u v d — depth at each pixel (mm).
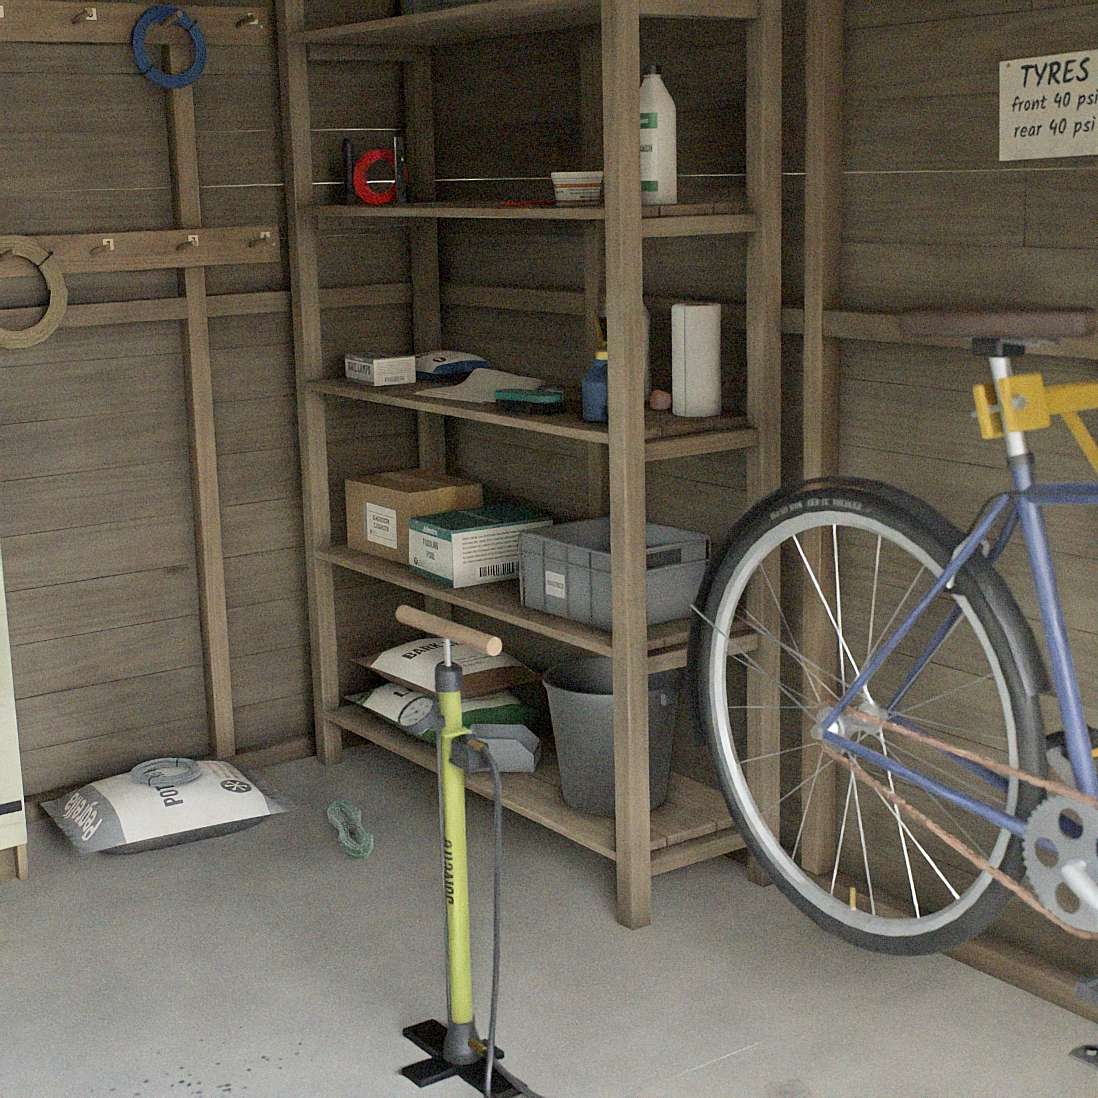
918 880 3146
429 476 3982
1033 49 2692
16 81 3586
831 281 3080
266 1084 2679
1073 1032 2775
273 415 4036
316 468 3973
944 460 2956
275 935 3204
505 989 2970
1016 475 2259
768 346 3153
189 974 3056
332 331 4089
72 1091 2673
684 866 3472
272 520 4076
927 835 3112
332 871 3492
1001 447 2852
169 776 3682
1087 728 2471
